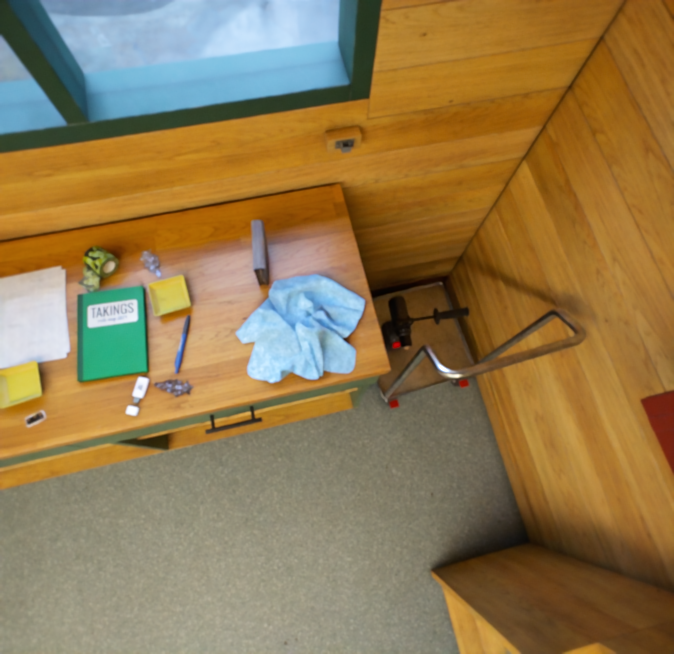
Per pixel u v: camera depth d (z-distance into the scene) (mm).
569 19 844
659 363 929
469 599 1264
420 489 1748
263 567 1639
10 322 978
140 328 975
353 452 1780
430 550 1682
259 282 1009
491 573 1445
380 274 1797
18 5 639
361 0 715
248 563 1641
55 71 712
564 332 1231
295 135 958
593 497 1260
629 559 1163
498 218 1456
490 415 1824
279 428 1796
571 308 1177
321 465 1759
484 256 1609
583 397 1207
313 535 1680
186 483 1716
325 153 1035
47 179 912
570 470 1345
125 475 1714
